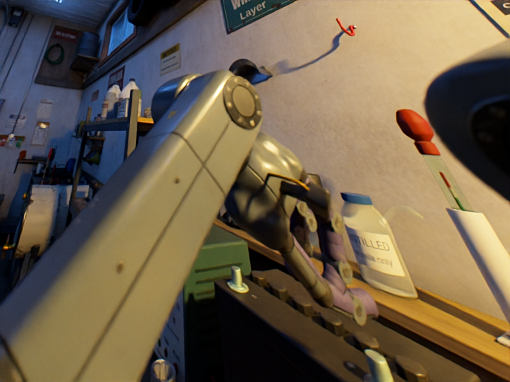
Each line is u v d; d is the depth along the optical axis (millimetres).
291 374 265
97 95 3303
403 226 489
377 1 649
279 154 270
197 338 411
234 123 190
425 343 343
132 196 139
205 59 1282
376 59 613
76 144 3582
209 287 457
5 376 90
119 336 106
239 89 208
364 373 237
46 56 4557
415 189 489
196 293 443
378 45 618
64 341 99
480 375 301
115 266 118
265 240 225
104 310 109
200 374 390
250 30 1046
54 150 3334
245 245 528
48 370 94
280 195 235
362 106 609
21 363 93
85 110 3745
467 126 104
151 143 180
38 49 4565
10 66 4156
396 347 274
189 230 139
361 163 577
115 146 2097
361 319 218
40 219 1364
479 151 102
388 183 526
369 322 312
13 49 4356
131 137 857
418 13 567
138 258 123
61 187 1565
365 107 603
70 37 4988
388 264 416
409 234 478
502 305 319
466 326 337
